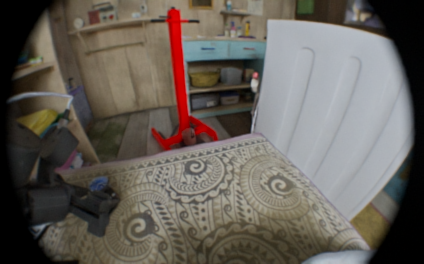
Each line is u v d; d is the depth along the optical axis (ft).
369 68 1.041
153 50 5.097
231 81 5.444
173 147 4.127
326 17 4.404
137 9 4.190
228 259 0.599
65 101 2.279
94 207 0.506
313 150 1.790
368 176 1.429
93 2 3.551
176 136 4.092
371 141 1.291
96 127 5.185
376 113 1.160
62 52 3.478
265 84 1.787
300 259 0.554
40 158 0.422
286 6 5.479
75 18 3.587
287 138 1.947
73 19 3.575
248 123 5.206
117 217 0.761
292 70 1.527
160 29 4.788
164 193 0.919
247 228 0.730
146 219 0.765
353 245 0.548
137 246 0.631
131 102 5.827
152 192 0.929
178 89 3.372
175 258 0.595
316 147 1.750
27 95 0.360
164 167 1.116
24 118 1.597
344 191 1.714
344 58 1.157
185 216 0.789
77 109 4.379
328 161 1.712
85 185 0.937
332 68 1.271
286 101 1.729
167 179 1.020
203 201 0.871
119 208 0.810
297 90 1.602
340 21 3.939
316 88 1.458
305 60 1.405
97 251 0.582
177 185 0.978
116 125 5.269
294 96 1.653
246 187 0.952
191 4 4.538
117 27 4.287
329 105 1.447
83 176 1.008
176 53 2.957
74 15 3.519
